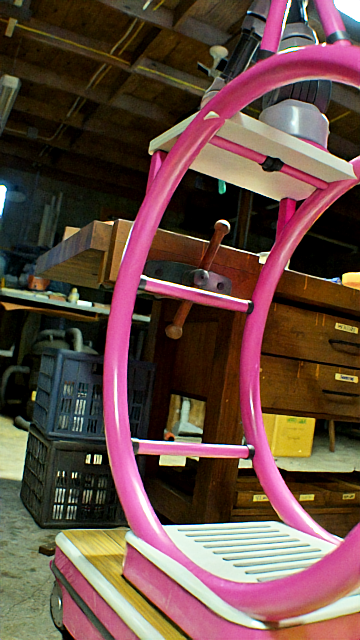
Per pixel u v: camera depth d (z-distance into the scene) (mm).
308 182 1087
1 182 5873
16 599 1083
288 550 871
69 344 3575
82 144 5279
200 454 1092
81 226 6213
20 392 5619
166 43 3416
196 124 919
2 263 5789
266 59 764
